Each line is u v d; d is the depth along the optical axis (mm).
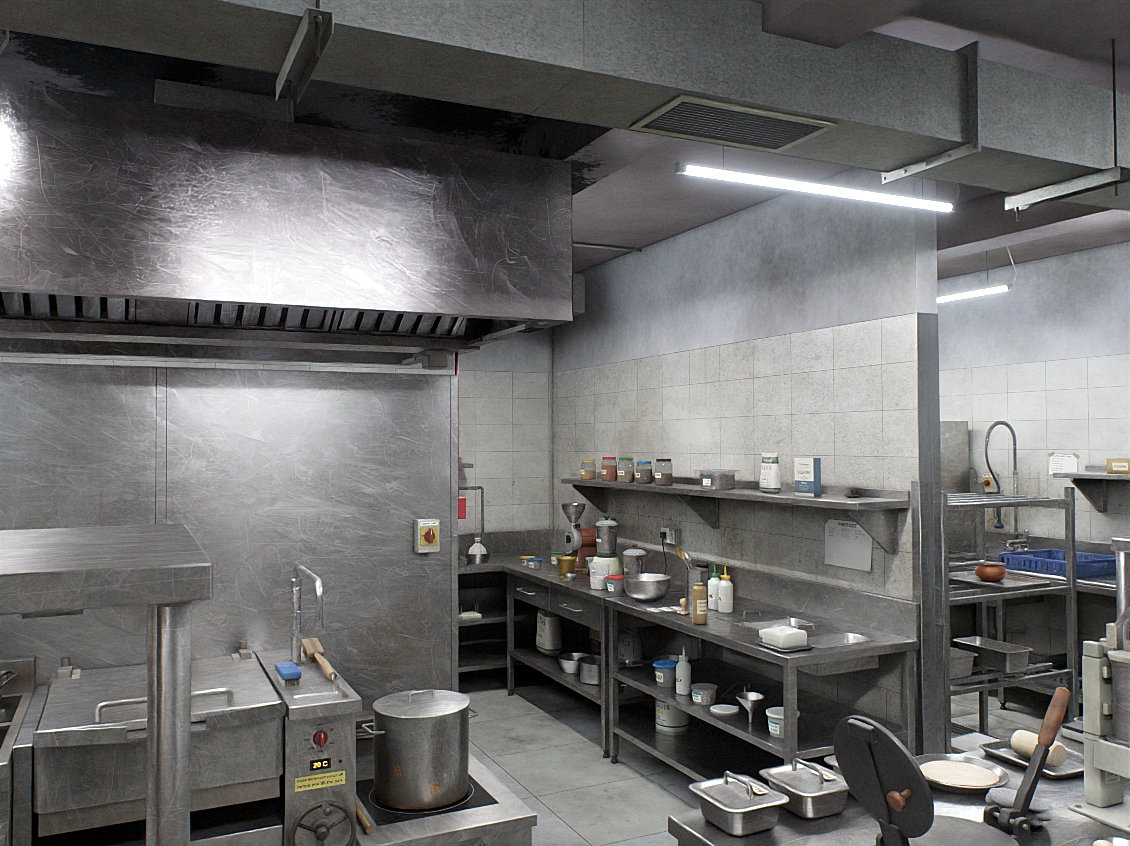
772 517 4636
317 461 3514
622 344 6046
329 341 3479
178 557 953
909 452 3828
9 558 954
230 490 3375
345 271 2657
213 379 3359
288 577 3457
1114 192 3076
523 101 2223
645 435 5773
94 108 2385
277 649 3434
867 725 1648
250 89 3173
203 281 2490
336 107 3348
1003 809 1824
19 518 3084
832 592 4197
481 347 6798
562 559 5454
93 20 1785
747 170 4158
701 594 4089
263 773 2672
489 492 6798
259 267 2553
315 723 2781
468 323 3643
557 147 3323
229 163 2526
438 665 3702
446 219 2793
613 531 5258
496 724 5416
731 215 4963
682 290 5397
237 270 2528
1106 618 5813
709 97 2204
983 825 1818
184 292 2468
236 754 2641
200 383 3340
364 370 6417
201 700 2712
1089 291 5927
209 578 913
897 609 3844
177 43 1890
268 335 3383
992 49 2881
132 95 3222
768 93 2258
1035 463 6272
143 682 2919
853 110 2376
